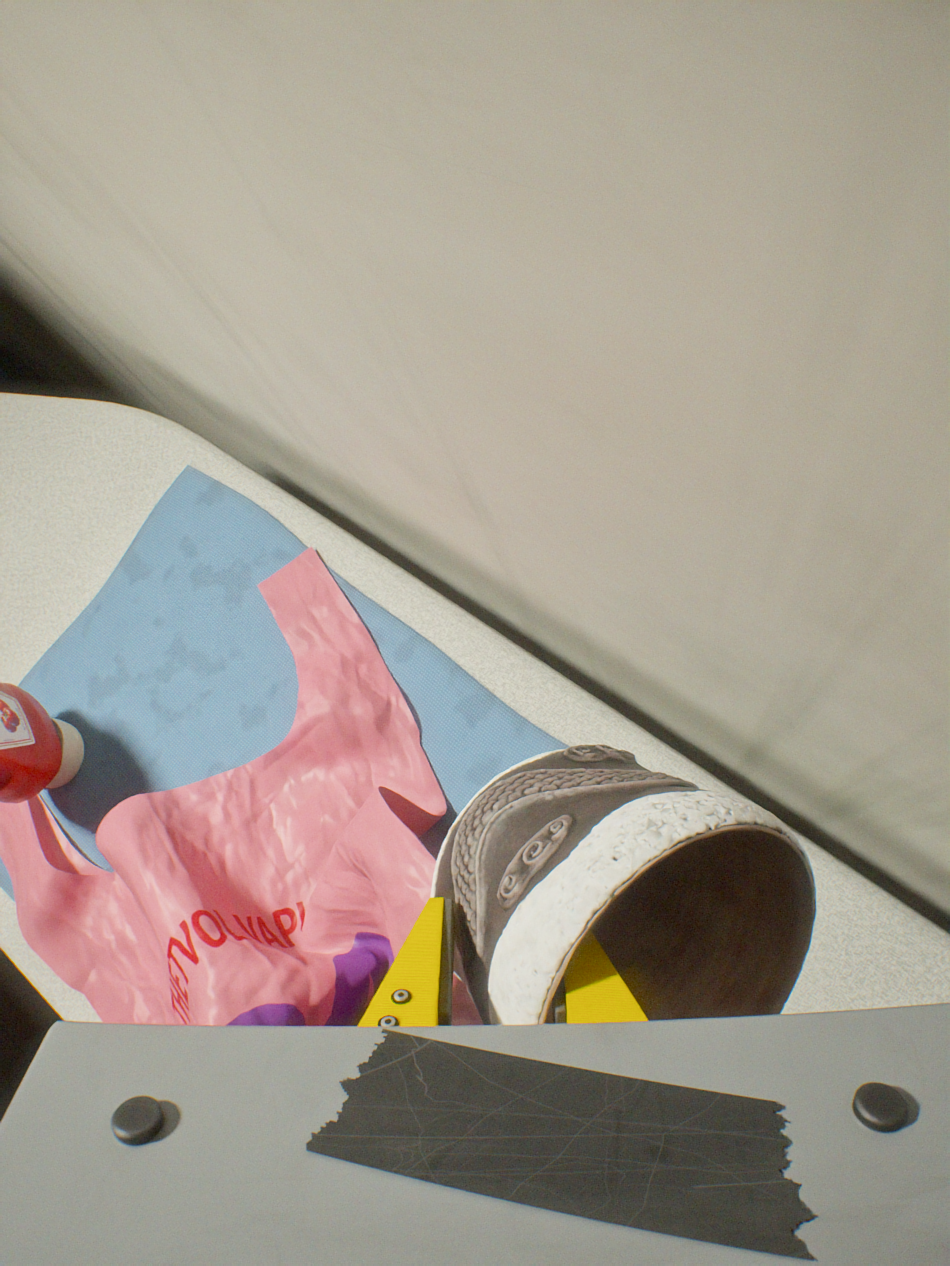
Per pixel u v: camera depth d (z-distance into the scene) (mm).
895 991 434
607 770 177
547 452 296
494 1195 86
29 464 669
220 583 594
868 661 271
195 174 272
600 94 135
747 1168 87
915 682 260
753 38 108
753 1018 107
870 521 198
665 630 395
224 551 601
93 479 649
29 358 1484
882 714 304
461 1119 95
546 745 512
